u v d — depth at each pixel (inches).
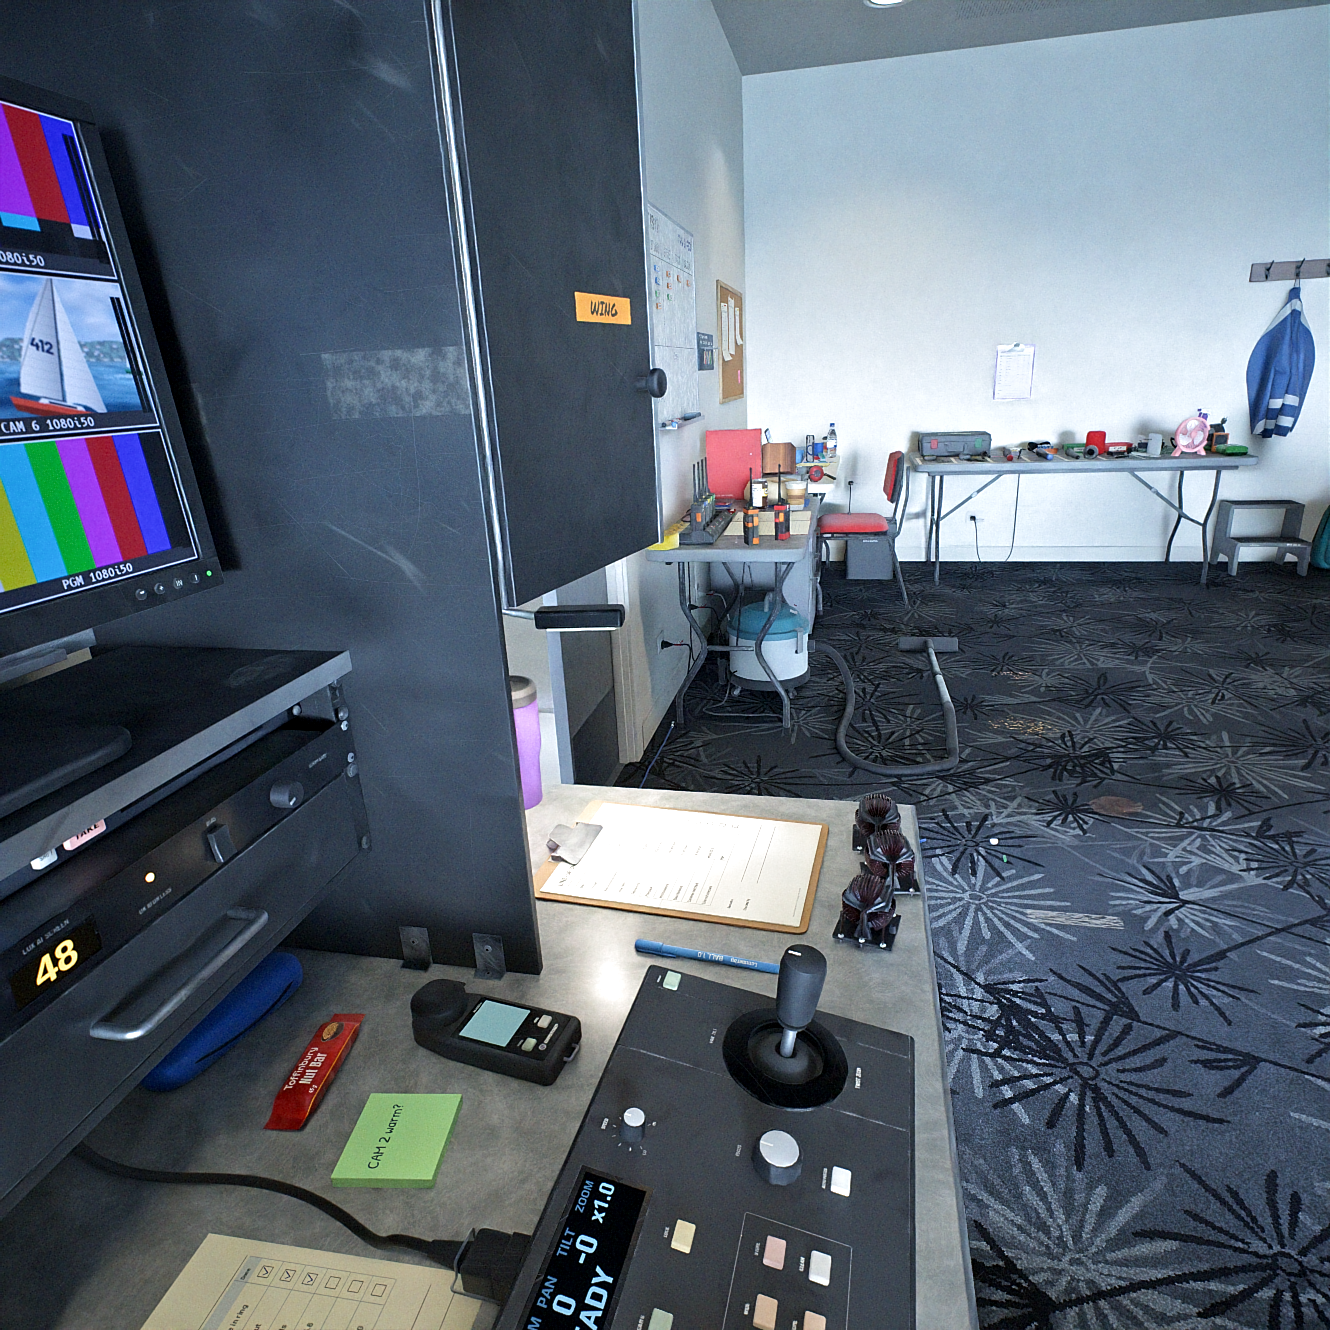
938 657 153.38
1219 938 77.01
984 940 78.22
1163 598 183.19
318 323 25.78
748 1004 27.81
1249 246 190.39
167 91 24.44
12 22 24.72
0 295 20.50
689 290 143.43
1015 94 190.20
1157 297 197.28
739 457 149.97
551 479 29.35
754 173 206.29
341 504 27.65
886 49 187.55
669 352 129.73
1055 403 209.08
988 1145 57.83
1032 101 189.97
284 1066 28.81
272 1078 28.33
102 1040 20.49
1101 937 77.88
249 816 25.32
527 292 27.04
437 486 26.73
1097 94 187.09
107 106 24.95
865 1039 26.93
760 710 133.37
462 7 23.07
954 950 77.09
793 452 154.96
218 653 29.87
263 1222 23.43
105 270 23.25
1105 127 188.74
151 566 24.46
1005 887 85.90
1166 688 134.43
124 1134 26.45
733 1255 20.12
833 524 184.03
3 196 20.63
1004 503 219.24
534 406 27.99
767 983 31.63
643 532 36.37
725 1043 26.03
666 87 125.62
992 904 83.32
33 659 28.57
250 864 25.41
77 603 22.17
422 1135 25.47
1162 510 211.97
